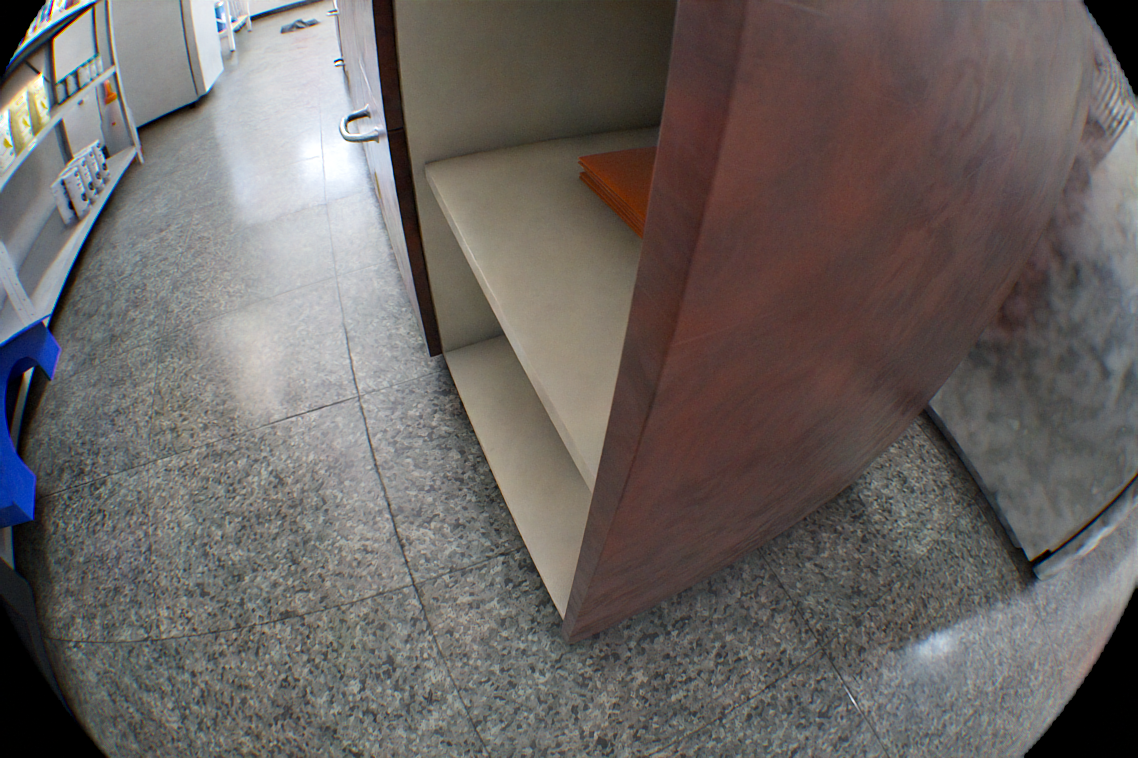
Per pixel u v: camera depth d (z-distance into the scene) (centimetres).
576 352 29.9
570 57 43.6
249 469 62.5
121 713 28.7
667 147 9.2
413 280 56.6
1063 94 13.7
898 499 62.9
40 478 51.3
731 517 31.6
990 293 29.8
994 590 49.3
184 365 74.5
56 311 82.4
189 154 139.5
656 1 41.9
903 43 7.5
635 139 50.8
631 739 42.2
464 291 59.9
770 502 35.4
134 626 41.1
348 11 69.3
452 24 36.6
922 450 68.8
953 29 7.6
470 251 36.2
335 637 48.2
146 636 40.8
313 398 72.2
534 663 48.7
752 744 40.6
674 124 8.7
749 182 8.7
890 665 45.1
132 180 130.6
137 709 31.2
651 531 23.8
